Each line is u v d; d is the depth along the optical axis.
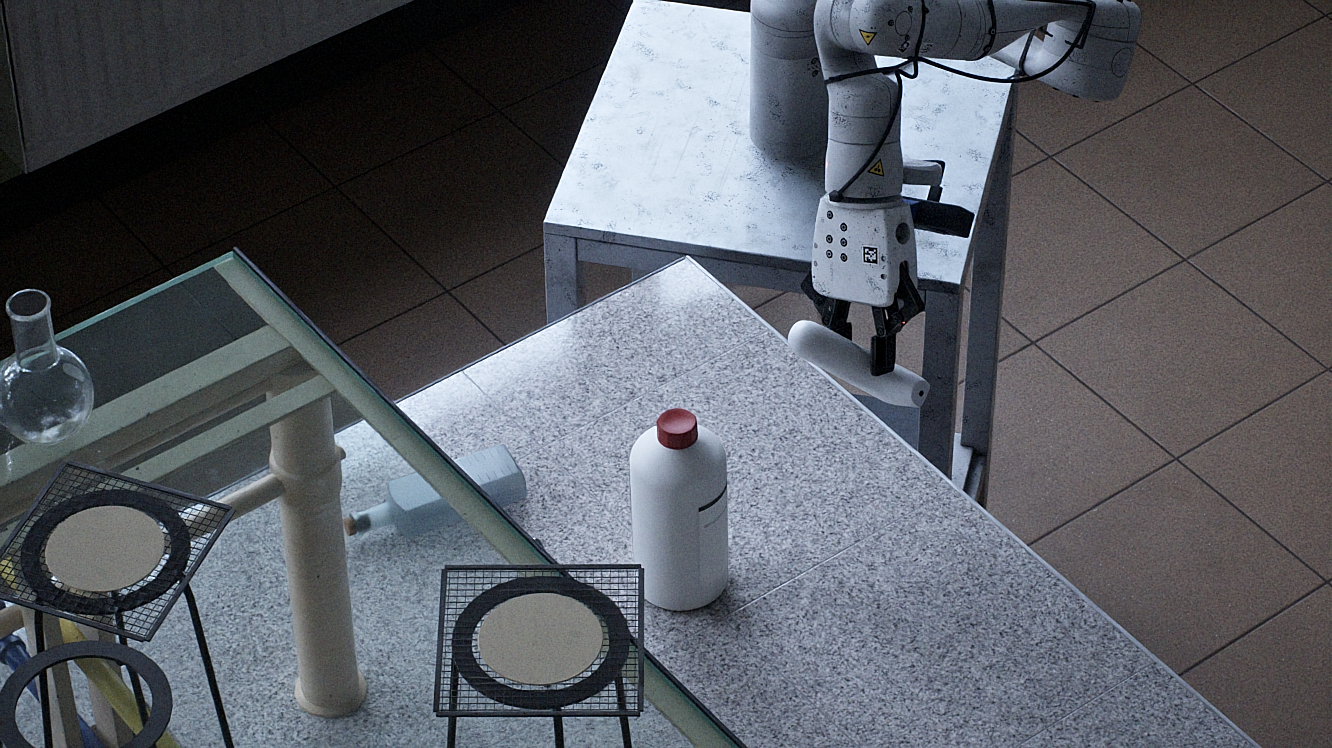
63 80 4.919
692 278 3.769
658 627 3.391
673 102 4.058
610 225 3.896
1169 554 4.693
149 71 5.008
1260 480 4.797
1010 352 4.989
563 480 3.540
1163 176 5.281
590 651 2.434
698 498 3.304
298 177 5.275
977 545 3.474
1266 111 5.399
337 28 5.199
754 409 3.618
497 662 2.426
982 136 4.014
